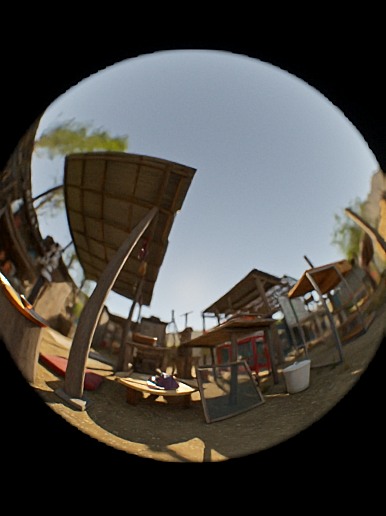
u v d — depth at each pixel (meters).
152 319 5.050
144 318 4.984
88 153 1.132
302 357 0.945
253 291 3.894
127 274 3.063
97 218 1.979
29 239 0.738
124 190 1.691
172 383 0.479
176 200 1.718
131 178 1.549
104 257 2.843
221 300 4.261
